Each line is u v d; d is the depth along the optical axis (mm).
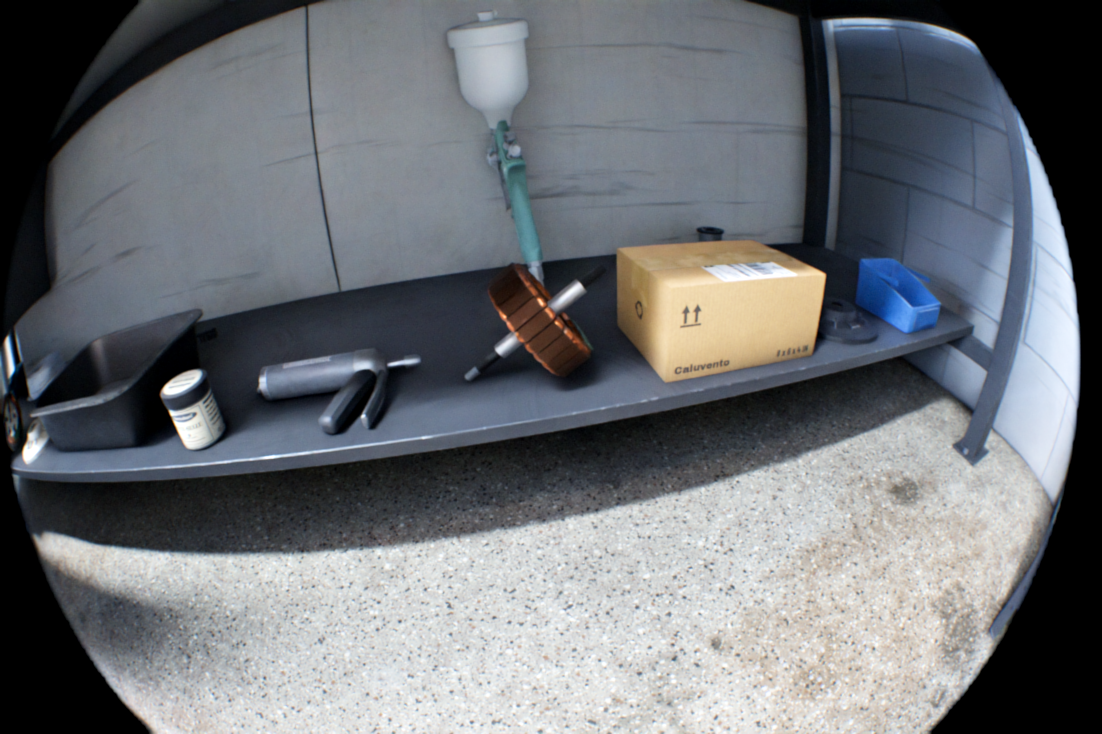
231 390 522
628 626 437
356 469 698
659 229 955
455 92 753
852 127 865
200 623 404
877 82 716
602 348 556
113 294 735
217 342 678
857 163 893
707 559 505
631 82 799
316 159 755
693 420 759
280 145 722
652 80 803
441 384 506
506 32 567
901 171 754
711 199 944
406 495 644
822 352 510
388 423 444
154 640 350
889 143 761
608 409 448
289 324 714
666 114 841
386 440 419
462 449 735
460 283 816
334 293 838
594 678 384
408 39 685
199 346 671
